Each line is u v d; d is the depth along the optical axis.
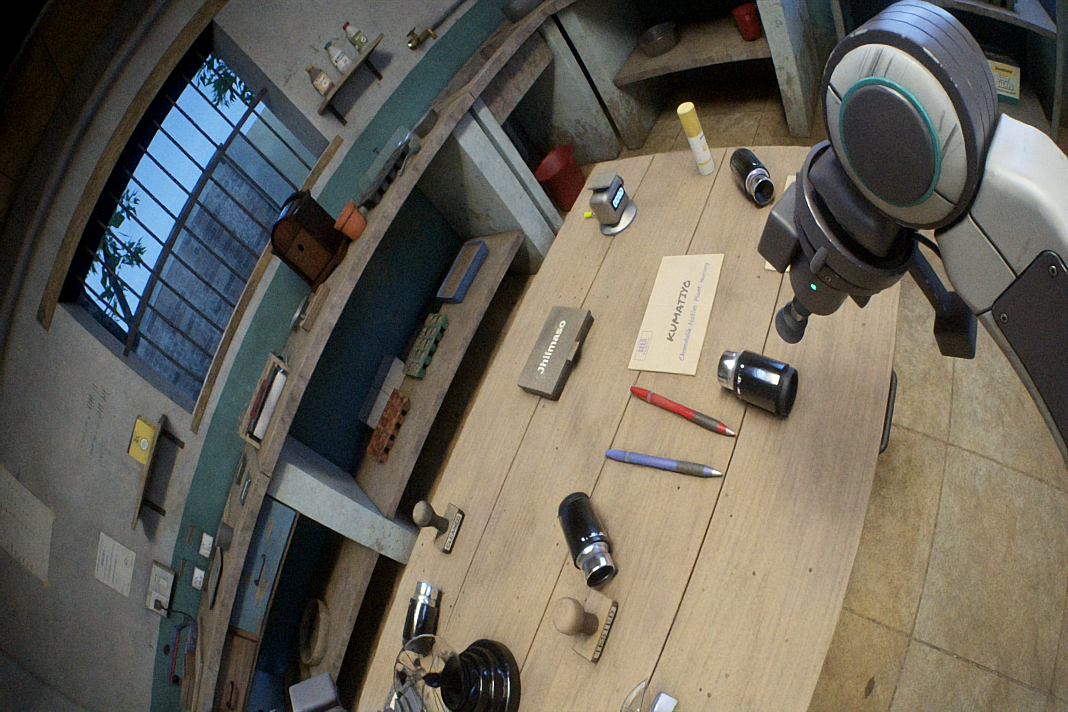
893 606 0.821
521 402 0.582
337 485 1.471
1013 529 0.674
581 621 0.353
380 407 1.821
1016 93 0.690
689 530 0.390
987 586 0.684
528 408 0.570
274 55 1.070
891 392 0.392
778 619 0.318
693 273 0.494
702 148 0.519
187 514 1.253
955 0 0.586
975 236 0.094
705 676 0.334
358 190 1.620
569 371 0.546
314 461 1.542
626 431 0.469
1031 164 0.063
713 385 0.429
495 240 1.889
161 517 1.142
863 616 0.859
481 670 0.405
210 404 1.288
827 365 0.366
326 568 1.750
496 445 0.579
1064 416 0.086
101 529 0.868
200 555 1.322
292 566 1.731
